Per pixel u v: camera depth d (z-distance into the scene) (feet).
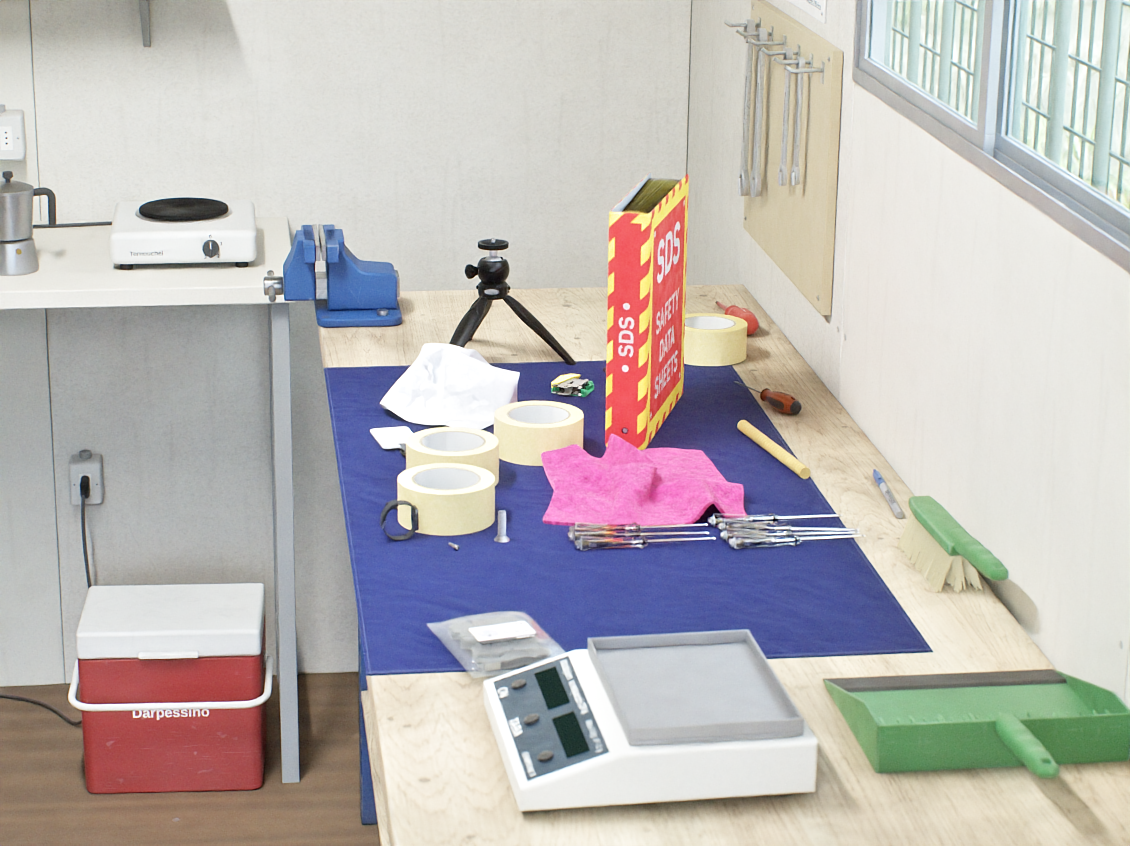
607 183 14.626
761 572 8.937
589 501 9.555
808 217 11.348
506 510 9.547
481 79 14.338
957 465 9.263
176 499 14.866
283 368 13.110
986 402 8.879
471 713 7.736
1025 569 8.487
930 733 7.342
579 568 8.954
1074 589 7.989
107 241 13.774
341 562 15.127
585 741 7.154
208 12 14.016
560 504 9.536
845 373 10.946
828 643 8.305
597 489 9.710
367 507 9.561
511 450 10.088
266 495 14.933
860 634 8.385
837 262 11.036
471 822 7.019
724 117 13.498
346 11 14.117
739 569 8.964
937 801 7.183
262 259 13.414
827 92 10.918
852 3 10.641
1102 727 7.412
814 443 10.414
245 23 14.062
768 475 9.989
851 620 8.505
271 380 14.583
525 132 14.467
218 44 14.078
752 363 11.571
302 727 14.560
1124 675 7.553
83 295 12.749
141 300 12.797
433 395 10.721
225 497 14.903
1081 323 7.852
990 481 8.858
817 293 11.213
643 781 7.060
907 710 7.766
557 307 12.512
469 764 7.383
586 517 9.440
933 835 6.976
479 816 7.056
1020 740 7.153
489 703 7.612
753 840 6.933
